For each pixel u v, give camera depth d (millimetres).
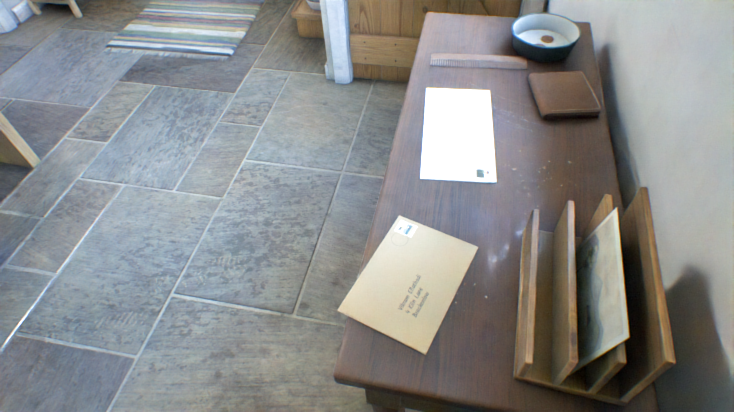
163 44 2454
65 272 1561
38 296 1505
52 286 1528
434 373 495
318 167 1834
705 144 516
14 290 1523
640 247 472
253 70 2285
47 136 2020
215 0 2748
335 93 2139
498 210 634
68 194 1792
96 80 2281
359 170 1814
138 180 1826
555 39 888
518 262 579
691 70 571
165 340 1389
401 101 2082
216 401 1269
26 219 1718
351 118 2020
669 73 630
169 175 1837
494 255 587
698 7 576
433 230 613
